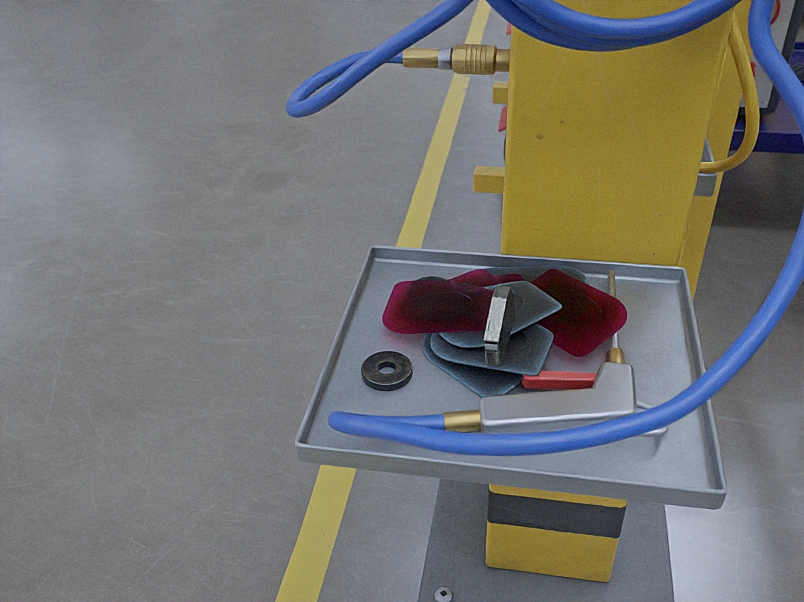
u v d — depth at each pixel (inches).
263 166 72.89
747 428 44.90
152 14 111.62
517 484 19.25
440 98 84.32
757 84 56.86
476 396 21.78
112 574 38.52
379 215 65.15
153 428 46.37
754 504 40.66
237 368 50.41
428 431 16.51
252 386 49.01
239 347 52.08
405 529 40.10
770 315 17.01
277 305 55.66
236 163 73.55
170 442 45.43
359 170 71.66
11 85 91.31
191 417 47.00
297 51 97.48
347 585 37.63
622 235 25.27
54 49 100.94
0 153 76.87
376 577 37.93
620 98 22.55
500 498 34.23
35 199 69.20
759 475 42.16
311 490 42.30
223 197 68.42
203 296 56.80
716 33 21.02
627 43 19.00
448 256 26.76
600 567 36.01
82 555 39.45
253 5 113.57
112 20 109.97
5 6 117.10
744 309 53.63
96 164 74.30
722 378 16.70
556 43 19.31
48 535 40.49
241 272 59.10
